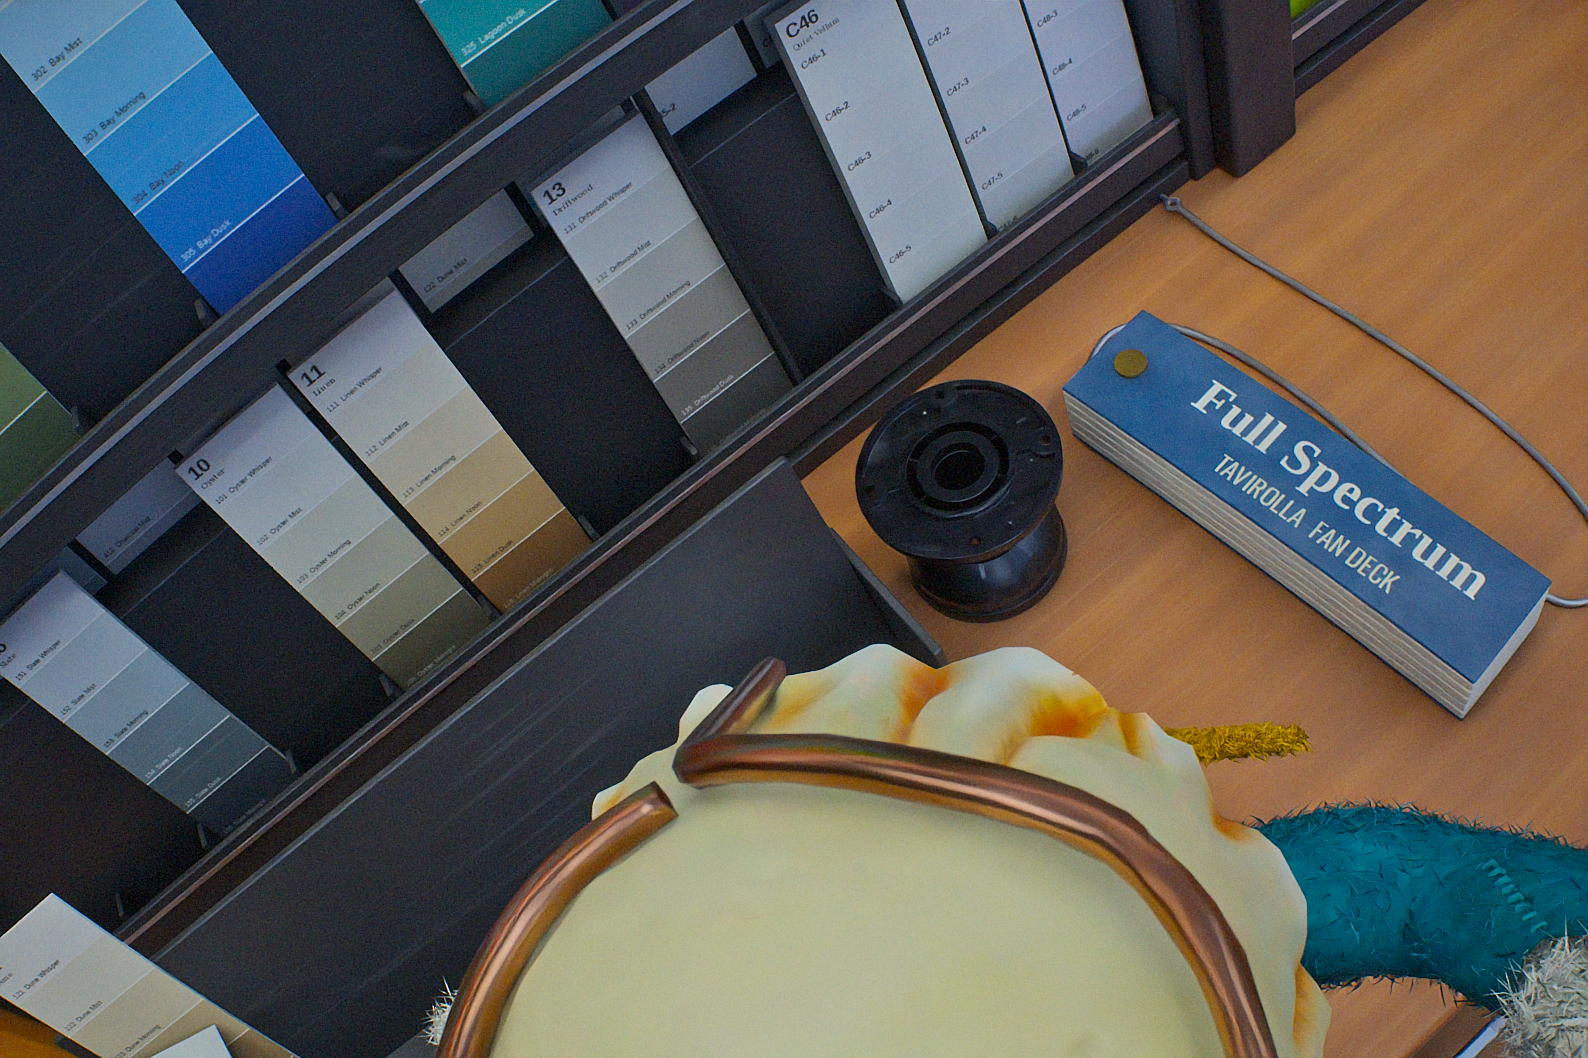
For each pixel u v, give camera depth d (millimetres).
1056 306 612
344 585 523
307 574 511
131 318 394
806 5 481
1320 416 541
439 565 543
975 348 613
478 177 415
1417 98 613
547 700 466
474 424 515
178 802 535
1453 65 618
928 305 582
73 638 468
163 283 394
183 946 440
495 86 409
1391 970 73
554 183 473
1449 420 522
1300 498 487
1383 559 464
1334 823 80
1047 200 587
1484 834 74
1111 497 553
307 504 495
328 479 494
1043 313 612
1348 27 624
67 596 458
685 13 419
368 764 560
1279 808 466
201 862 541
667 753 58
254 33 367
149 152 367
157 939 549
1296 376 555
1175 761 54
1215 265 597
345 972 481
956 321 597
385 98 401
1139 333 547
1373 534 471
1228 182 620
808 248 556
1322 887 71
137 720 503
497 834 484
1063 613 533
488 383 512
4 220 354
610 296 512
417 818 463
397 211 406
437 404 502
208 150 377
